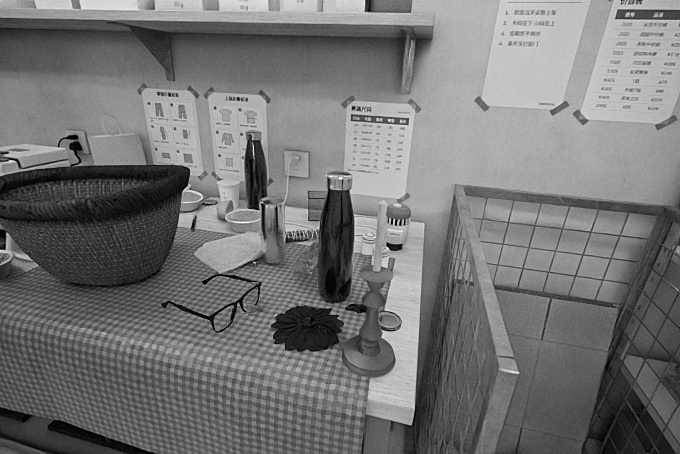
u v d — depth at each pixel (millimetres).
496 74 964
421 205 1150
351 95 1073
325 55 1047
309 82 1087
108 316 632
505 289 1102
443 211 1140
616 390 1235
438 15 945
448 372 758
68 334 604
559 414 1127
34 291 695
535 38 914
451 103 1017
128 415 620
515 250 1133
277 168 1219
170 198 685
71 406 658
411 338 627
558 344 1088
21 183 731
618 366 1140
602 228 1048
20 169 1088
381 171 1138
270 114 1154
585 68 914
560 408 1123
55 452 1080
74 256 644
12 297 671
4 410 1180
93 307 656
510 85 966
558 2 876
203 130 1231
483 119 1013
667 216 919
